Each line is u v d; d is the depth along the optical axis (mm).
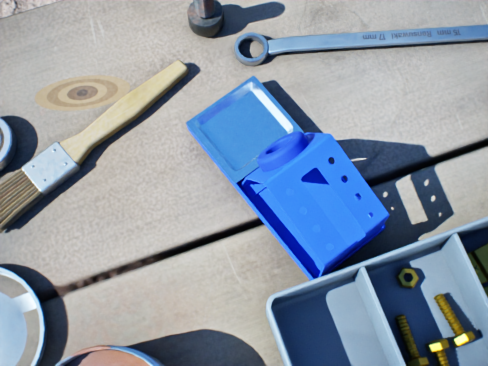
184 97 496
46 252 458
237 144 475
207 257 456
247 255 456
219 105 480
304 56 507
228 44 511
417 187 471
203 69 504
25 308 446
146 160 480
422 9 519
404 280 439
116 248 459
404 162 478
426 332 434
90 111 493
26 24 518
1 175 477
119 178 475
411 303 441
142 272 453
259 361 433
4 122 476
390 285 445
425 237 459
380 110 491
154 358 411
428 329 435
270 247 458
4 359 434
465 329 435
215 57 507
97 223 465
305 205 402
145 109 487
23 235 462
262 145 474
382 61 505
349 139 484
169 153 481
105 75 502
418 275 447
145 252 458
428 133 485
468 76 500
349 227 455
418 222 463
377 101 494
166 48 510
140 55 508
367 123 488
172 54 508
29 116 492
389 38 499
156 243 460
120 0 524
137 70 504
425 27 514
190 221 465
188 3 523
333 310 440
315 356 430
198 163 479
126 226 464
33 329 441
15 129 489
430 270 448
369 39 499
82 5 523
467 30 501
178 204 469
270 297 408
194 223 464
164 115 491
